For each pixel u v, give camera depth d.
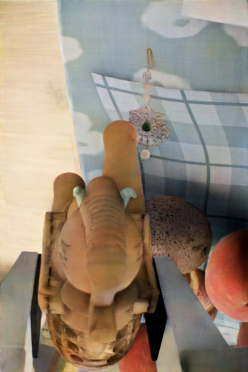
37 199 1.775
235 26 0.277
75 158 1.577
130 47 0.309
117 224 0.107
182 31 0.290
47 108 1.471
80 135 0.373
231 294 0.335
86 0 0.295
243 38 0.280
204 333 0.126
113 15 0.297
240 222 0.382
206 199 0.377
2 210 1.889
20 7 1.255
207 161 0.352
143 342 0.475
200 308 0.137
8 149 1.645
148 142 0.354
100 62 0.323
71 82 0.342
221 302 0.347
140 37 0.302
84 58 0.325
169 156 0.360
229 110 0.317
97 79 0.332
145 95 0.327
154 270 0.156
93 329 0.110
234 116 0.319
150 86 0.321
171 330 0.128
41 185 1.716
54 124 1.506
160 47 0.302
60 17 0.310
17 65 1.393
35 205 1.803
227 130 0.328
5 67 1.411
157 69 0.314
